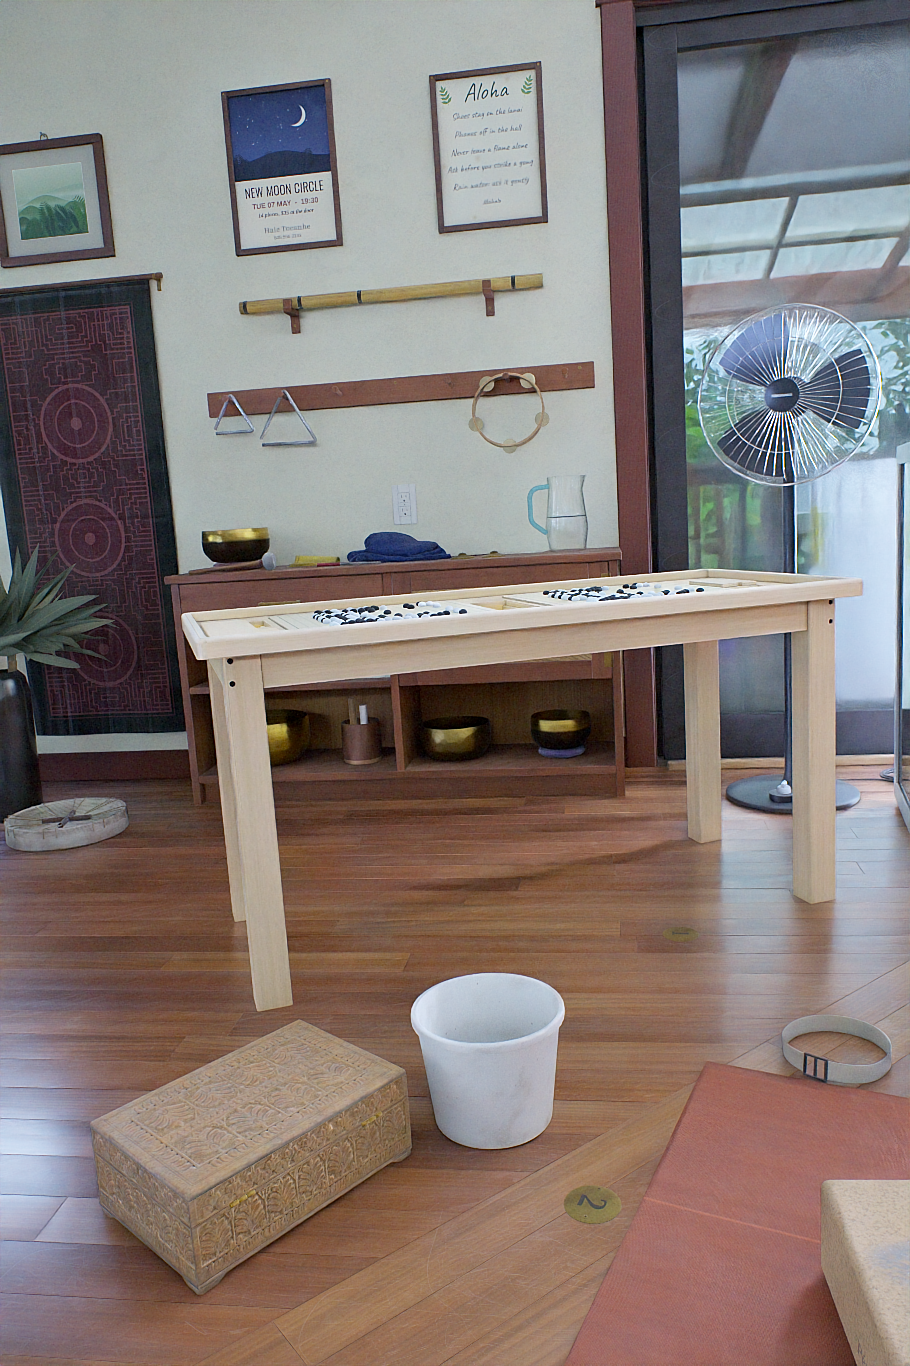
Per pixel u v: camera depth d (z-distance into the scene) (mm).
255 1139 1107
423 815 2653
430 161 2805
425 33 2752
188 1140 1113
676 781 2826
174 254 2946
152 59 2862
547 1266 1049
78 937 1987
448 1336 967
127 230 2953
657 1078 1377
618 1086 1364
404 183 2825
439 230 2820
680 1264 1034
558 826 2492
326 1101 1171
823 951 1726
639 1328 957
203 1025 1603
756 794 2574
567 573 2629
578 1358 928
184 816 2782
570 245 2792
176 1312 1018
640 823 2475
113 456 3054
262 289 2928
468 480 2939
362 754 2869
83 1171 1253
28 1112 1390
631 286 2773
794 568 2515
